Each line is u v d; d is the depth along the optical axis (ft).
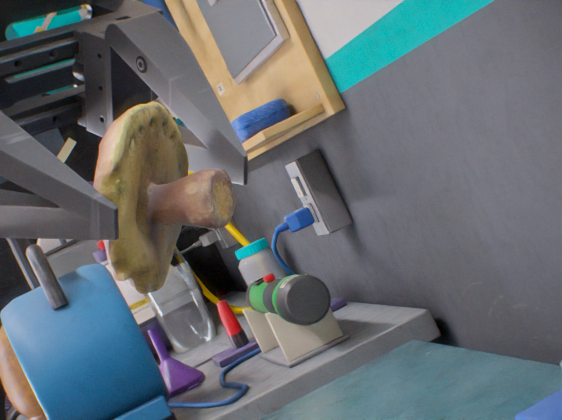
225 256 9.853
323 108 4.975
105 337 4.828
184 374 5.828
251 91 6.047
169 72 1.304
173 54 1.329
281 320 5.106
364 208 5.327
